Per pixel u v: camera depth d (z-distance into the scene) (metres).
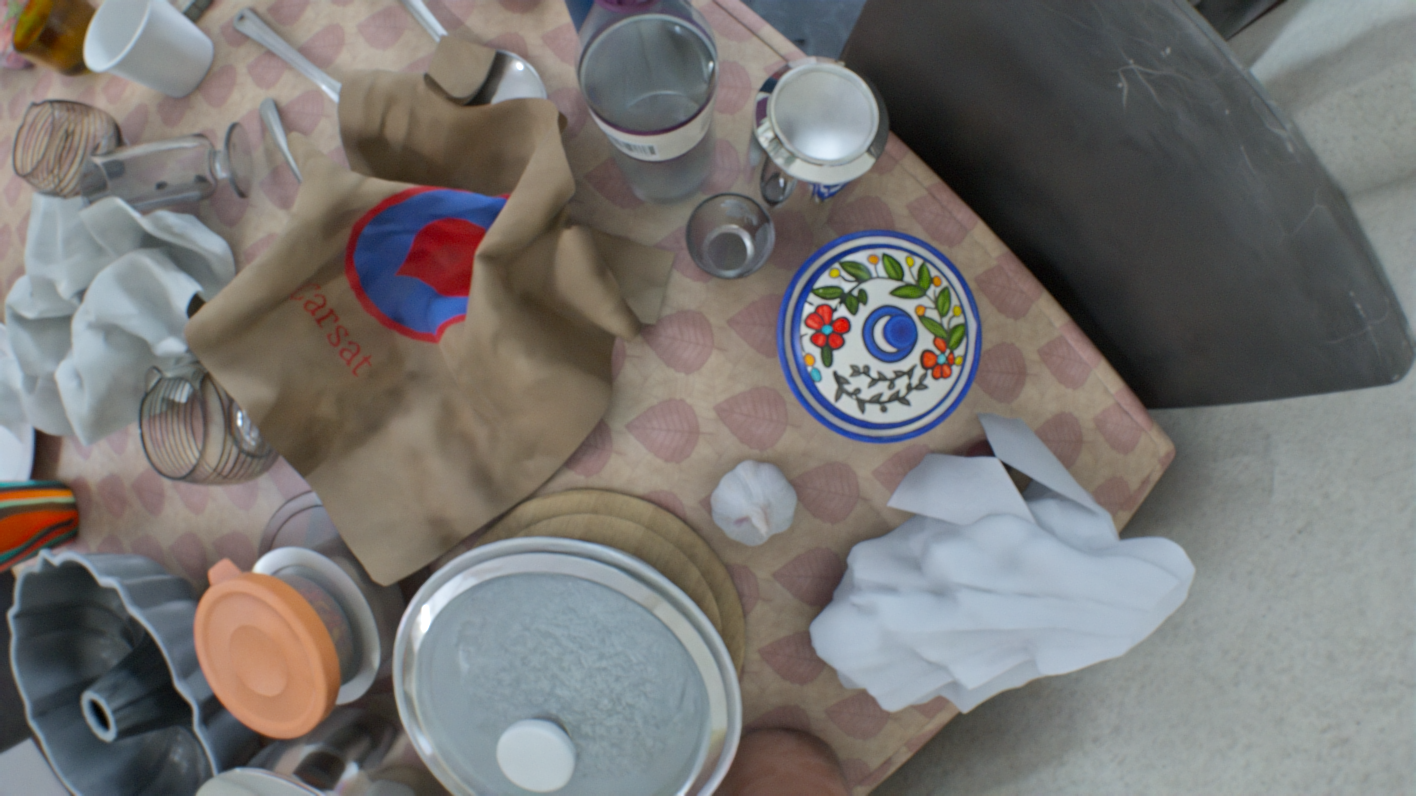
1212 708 0.253
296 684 0.264
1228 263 0.279
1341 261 0.218
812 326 0.324
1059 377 0.384
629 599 0.286
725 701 0.283
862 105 0.270
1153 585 0.226
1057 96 0.296
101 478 0.380
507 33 0.398
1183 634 0.314
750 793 0.297
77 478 0.380
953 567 0.296
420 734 0.280
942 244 0.389
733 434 0.383
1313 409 0.334
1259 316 0.281
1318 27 0.469
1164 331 0.360
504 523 0.371
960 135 0.383
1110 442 0.381
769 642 0.375
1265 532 0.310
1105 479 0.380
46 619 0.309
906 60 0.363
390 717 0.371
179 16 0.352
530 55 0.397
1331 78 0.391
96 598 0.352
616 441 0.382
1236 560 0.317
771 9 0.706
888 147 0.393
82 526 0.377
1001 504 0.305
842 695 0.372
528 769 0.236
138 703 0.299
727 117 0.394
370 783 0.277
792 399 0.384
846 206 0.390
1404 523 0.211
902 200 0.391
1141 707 0.299
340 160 0.393
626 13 0.194
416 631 0.284
